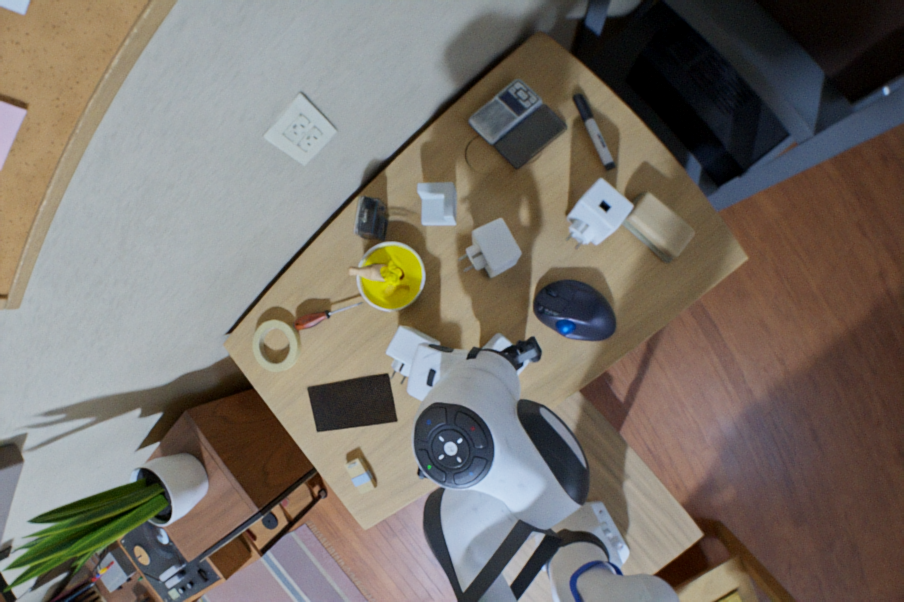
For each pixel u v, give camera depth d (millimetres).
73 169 268
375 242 654
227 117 346
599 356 547
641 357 1123
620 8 475
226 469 881
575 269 529
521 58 457
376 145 559
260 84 329
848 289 707
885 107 161
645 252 472
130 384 738
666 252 437
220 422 952
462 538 349
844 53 184
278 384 812
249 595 2224
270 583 2119
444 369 415
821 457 861
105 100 232
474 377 318
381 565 1787
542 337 581
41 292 380
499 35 430
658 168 425
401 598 1789
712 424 1050
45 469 754
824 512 879
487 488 295
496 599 316
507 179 533
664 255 452
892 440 708
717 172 517
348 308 708
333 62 350
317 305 732
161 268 508
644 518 644
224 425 956
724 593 945
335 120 449
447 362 411
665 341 1071
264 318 786
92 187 315
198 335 771
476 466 282
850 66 187
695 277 445
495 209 556
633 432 1193
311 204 613
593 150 461
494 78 486
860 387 747
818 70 224
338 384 757
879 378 704
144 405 874
